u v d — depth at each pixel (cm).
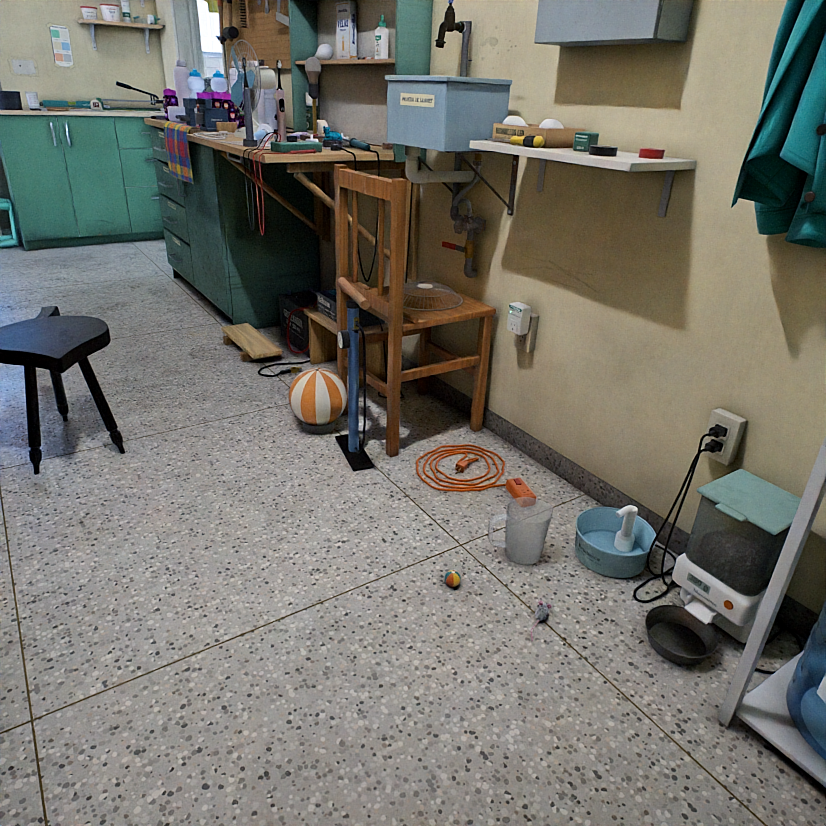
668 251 151.6
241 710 121.7
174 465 197.8
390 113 187.7
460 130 171.1
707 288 145.4
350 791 108.5
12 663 129.2
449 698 125.9
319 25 262.6
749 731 122.0
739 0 126.2
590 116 161.8
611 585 157.0
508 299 203.4
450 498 187.8
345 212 200.5
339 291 211.4
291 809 105.4
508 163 190.0
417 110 176.5
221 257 288.9
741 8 126.2
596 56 156.4
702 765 115.4
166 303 339.7
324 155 202.6
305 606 146.6
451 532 173.3
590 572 161.0
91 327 196.1
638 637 142.2
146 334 297.5
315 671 130.4
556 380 193.2
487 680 130.2
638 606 150.9
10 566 154.4
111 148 428.4
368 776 111.0
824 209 108.9
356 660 133.4
